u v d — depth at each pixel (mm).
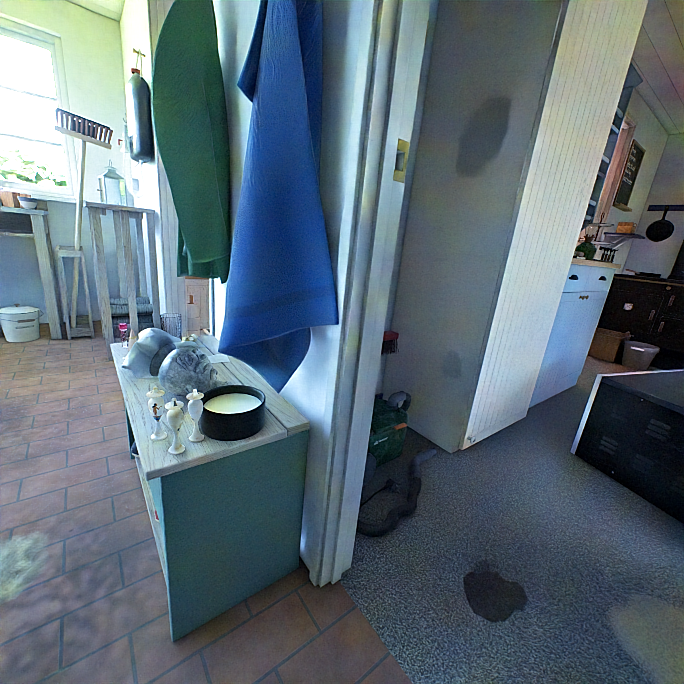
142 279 2460
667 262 3466
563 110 1105
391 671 691
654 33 1952
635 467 1312
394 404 1402
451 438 1433
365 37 514
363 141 553
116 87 2468
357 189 573
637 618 846
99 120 2464
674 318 3043
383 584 867
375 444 1214
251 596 806
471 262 1275
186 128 897
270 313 672
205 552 684
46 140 2413
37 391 1620
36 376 1765
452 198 1311
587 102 1186
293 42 547
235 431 649
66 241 2549
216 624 742
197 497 635
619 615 849
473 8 1170
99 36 2339
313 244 636
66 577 807
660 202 3461
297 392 833
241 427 652
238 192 998
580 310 2001
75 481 1099
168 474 578
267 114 576
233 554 732
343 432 723
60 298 2625
